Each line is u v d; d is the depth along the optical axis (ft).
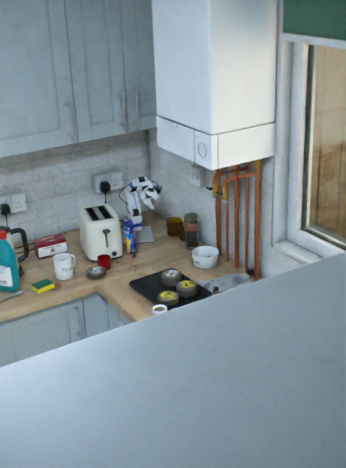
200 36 7.559
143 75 9.745
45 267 9.898
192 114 8.098
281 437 0.316
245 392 0.348
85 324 9.609
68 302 9.338
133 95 9.737
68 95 9.225
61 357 0.385
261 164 8.588
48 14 8.734
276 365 0.369
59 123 9.318
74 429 0.327
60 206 10.900
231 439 0.316
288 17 7.577
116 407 0.342
